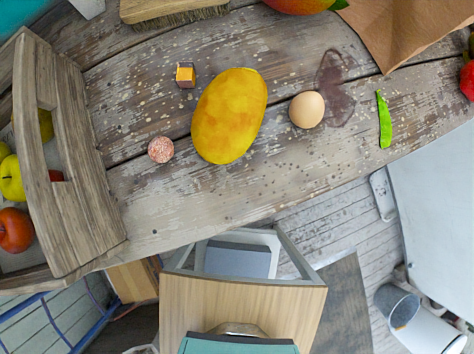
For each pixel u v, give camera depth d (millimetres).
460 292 576
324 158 272
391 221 1148
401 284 1142
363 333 1136
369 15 236
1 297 444
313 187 271
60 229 156
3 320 309
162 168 271
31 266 270
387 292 1050
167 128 272
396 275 1115
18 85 140
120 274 948
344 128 272
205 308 462
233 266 891
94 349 724
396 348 1134
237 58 273
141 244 270
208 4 239
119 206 271
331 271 1142
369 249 1145
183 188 271
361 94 273
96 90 273
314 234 1147
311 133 272
